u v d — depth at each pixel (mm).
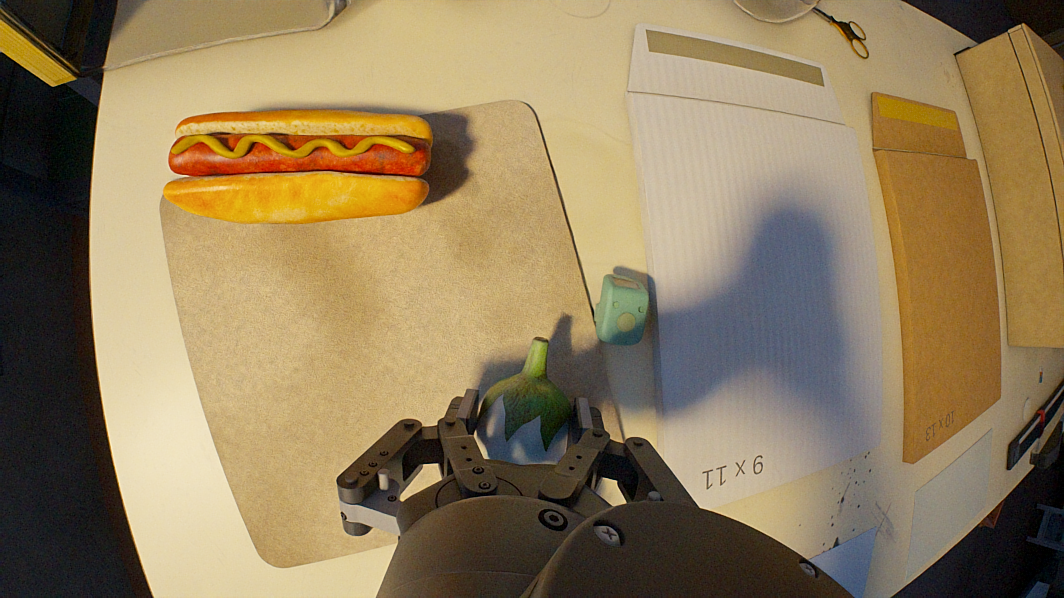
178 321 238
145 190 236
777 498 319
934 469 374
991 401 389
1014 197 395
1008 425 426
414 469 198
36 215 782
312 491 246
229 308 242
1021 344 402
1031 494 1931
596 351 287
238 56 251
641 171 296
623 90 306
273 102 256
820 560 329
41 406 748
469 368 270
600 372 287
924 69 407
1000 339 398
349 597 250
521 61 291
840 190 335
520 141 283
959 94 427
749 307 306
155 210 237
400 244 265
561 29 299
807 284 320
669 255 294
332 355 254
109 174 230
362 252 260
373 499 157
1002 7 2246
